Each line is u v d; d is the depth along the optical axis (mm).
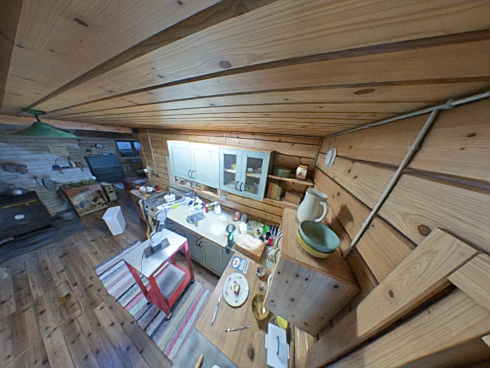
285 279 379
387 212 263
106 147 4048
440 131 194
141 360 908
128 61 176
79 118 1096
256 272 919
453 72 132
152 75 214
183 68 186
